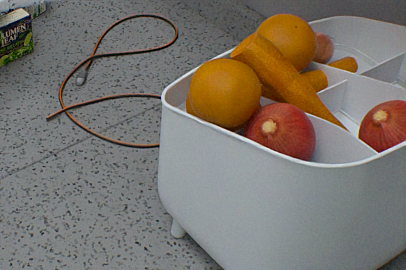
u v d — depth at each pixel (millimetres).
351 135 709
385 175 690
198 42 1227
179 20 1275
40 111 1100
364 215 720
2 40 1152
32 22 1274
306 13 1101
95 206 960
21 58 1198
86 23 1271
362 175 669
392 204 738
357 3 1014
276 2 1145
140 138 1055
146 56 1199
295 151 713
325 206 687
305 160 727
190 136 771
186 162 799
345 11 1037
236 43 1224
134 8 1304
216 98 708
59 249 908
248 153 695
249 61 761
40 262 893
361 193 689
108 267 887
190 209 832
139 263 891
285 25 830
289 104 735
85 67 1164
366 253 778
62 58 1197
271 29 834
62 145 1045
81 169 1010
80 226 935
